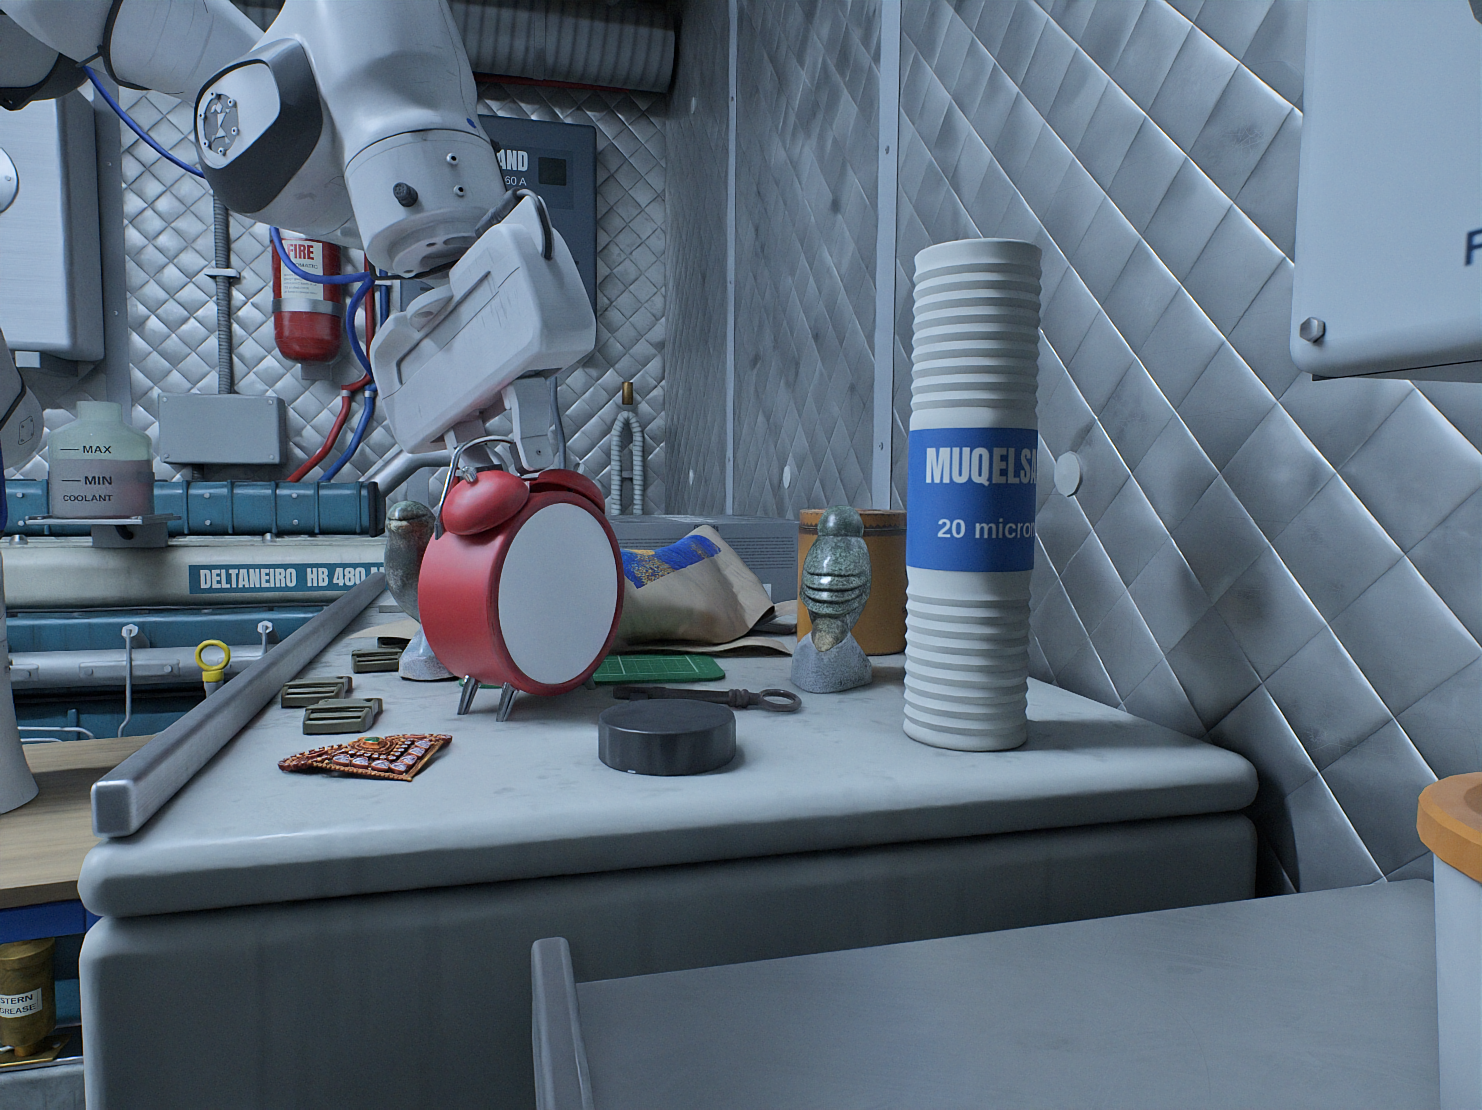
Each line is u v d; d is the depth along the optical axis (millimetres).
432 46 513
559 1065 232
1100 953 321
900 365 886
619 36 1859
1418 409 389
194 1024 340
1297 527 449
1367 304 281
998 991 297
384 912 356
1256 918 348
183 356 1878
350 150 511
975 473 446
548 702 553
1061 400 635
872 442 954
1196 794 442
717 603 737
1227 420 491
